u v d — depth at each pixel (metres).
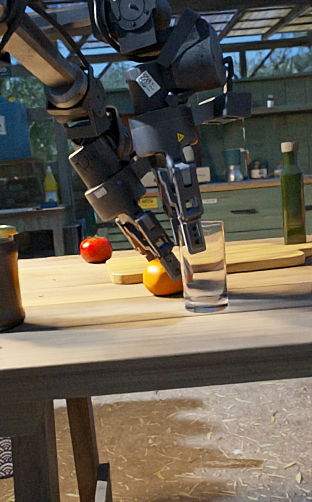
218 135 3.383
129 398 2.465
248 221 2.930
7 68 3.324
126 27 0.650
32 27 0.627
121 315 0.722
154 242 0.755
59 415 2.350
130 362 0.551
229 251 1.078
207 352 0.552
